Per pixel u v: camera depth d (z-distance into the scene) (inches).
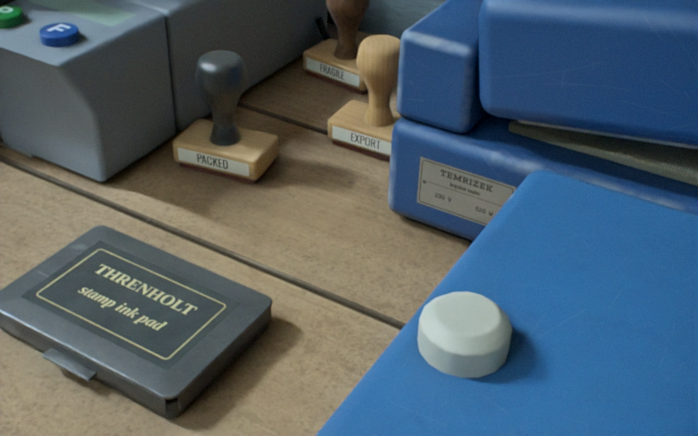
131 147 21.47
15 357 16.44
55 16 20.73
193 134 21.84
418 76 18.05
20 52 19.06
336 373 16.23
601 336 13.00
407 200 19.58
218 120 21.14
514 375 12.31
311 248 19.35
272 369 16.29
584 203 15.90
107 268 17.57
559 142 17.94
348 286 18.29
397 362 12.47
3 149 22.57
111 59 19.91
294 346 16.80
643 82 15.41
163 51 21.38
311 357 16.57
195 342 15.86
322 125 23.92
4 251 19.09
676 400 11.98
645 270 14.32
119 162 21.26
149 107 21.58
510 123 18.38
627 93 15.66
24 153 22.27
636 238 15.04
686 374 12.39
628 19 15.08
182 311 16.55
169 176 21.67
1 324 16.70
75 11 20.95
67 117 20.55
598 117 16.18
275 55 25.79
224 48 23.50
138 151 21.74
